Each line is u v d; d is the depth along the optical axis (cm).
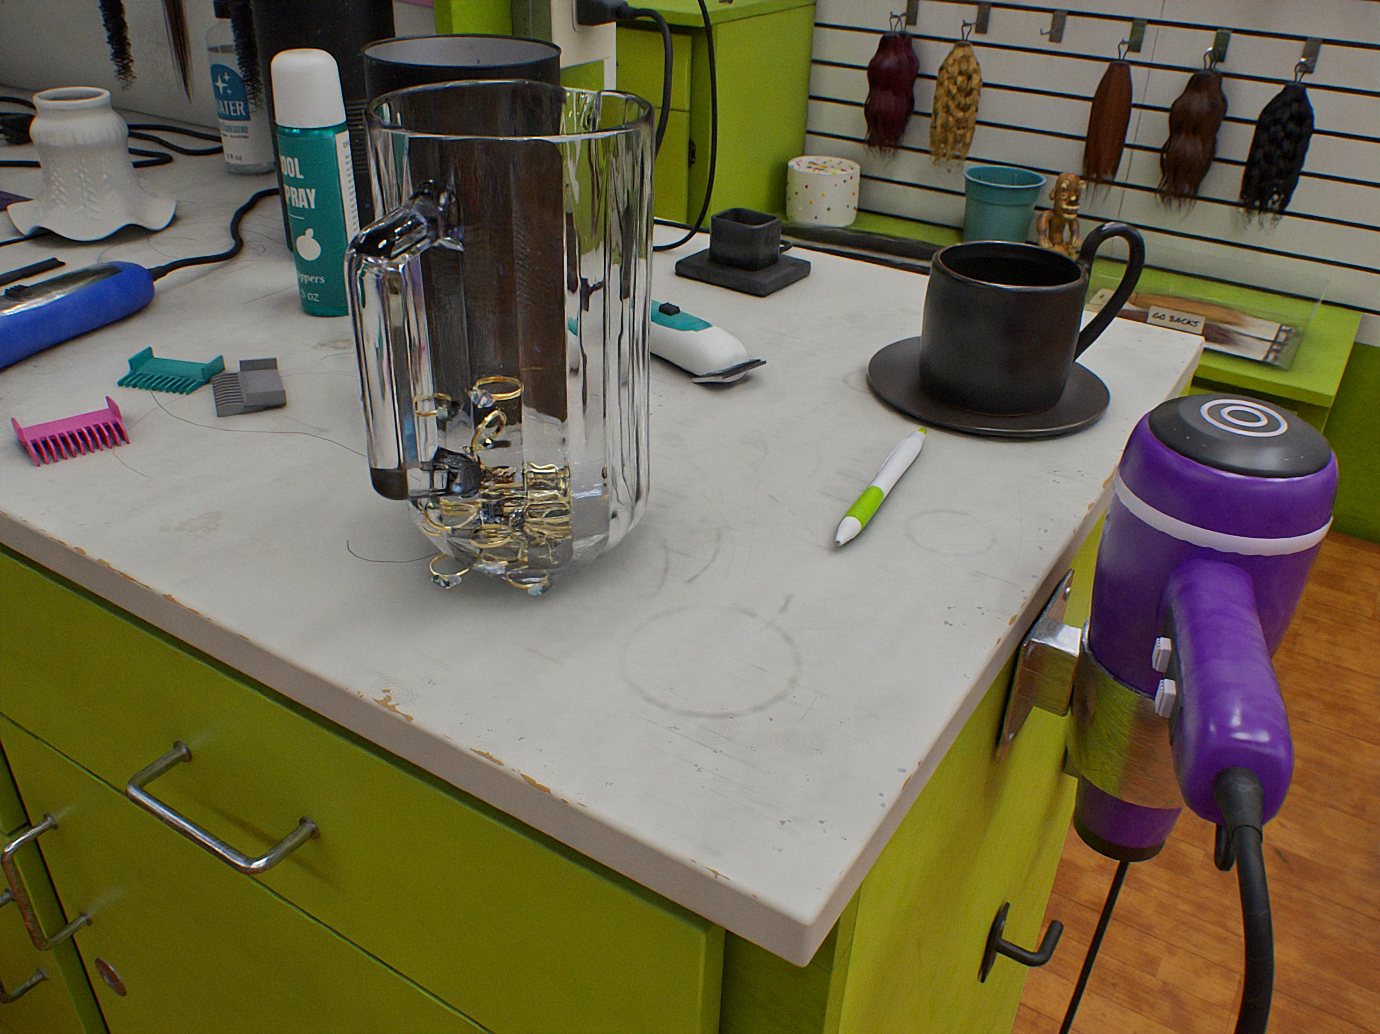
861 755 43.9
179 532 56.0
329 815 54.6
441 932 53.5
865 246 227.6
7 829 84.1
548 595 52.3
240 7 88.6
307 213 76.6
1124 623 51.3
